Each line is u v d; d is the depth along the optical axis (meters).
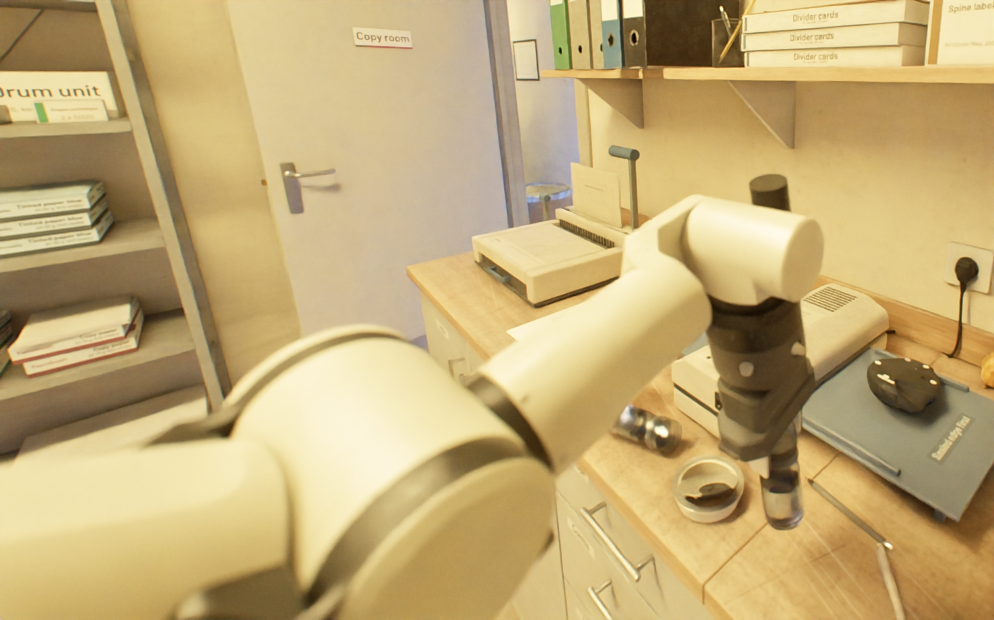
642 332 0.285
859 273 1.091
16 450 1.694
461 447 0.177
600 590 0.730
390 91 2.052
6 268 1.391
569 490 0.807
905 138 0.963
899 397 0.676
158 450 0.157
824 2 1.039
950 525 0.586
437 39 2.181
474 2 2.296
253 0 1.671
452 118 2.280
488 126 2.432
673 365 0.761
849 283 1.114
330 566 0.148
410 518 0.152
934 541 0.566
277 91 1.753
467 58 2.302
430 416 0.188
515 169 2.619
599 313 0.284
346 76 1.918
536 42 5.329
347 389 0.194
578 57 1.266
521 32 5.549
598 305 0.290
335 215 1.947
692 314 0.313
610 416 0.263
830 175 1.101
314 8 1.810
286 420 0.185
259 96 1.715
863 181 1.045
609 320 0.281
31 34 1.594
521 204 2.674
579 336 0.266
